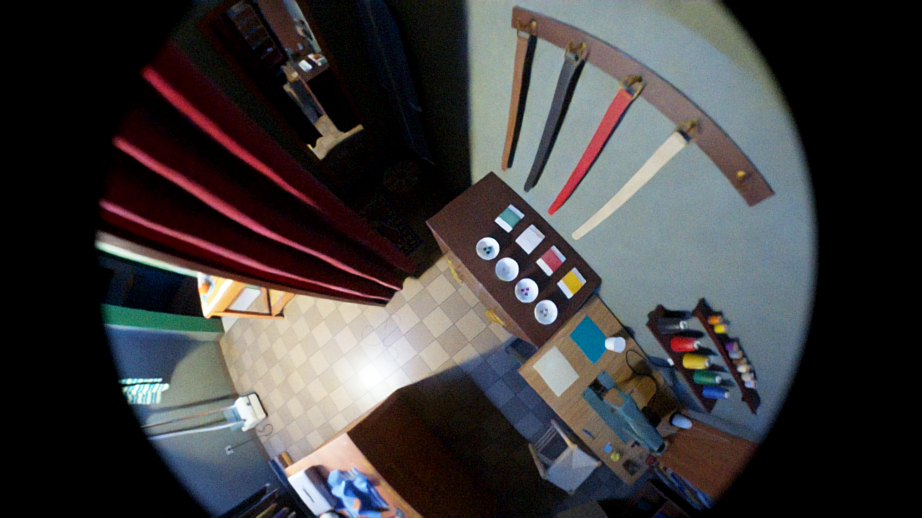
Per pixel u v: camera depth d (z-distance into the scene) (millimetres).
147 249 234
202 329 1534
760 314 267
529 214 1025
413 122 1326
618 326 953
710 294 413
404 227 2039
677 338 550
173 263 311
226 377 1604
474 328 1731
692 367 496
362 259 1056
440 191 2135
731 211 273
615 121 379
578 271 925
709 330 405
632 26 229
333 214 649
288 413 1553
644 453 704
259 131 343
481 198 1069
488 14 436
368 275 1071
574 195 733
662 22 182
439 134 1306
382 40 813
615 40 276
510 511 1177
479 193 1078
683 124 272
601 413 825
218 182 301
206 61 496
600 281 926
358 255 1103
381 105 1540
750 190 209
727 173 240
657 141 356
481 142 1001
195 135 266
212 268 425
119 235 165
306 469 709
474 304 1790
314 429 1505
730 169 231
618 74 318
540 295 909
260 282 616
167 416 719
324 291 1003
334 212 649
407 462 954
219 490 678
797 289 160
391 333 1763
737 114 174
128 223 185
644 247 580
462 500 941
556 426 1319
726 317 379
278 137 1138
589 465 967
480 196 1072
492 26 463
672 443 706
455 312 1782
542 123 623
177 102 152
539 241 967
